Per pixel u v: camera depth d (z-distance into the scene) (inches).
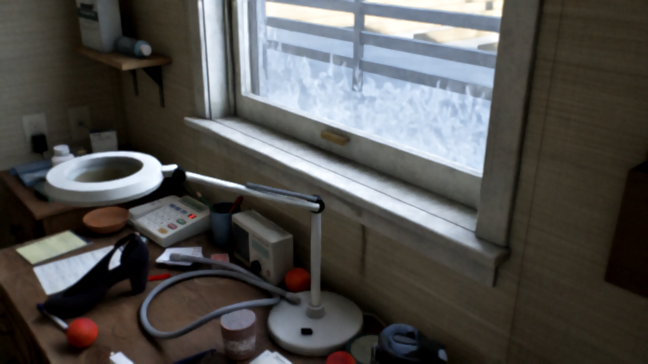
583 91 30.76
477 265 38.59
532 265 35.86
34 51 70.83
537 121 33.23
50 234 62.75
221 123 61.00
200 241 60.30
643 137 29.00
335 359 40.61
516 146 34.06
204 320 42.91
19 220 67.29
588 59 30.15
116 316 48.20
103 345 44.74
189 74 63.71
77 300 47.67
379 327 47.13
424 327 44.73
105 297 50.74
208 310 49.10
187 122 62.53
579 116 31.26
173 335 43.66
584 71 30.46
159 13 65.61
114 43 68.44
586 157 31.52
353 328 45.49
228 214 57.71
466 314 41.06
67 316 48.14
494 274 37.82
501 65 33.49
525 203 35.16
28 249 57.96
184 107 66.56
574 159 32.08
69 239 59.96
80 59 74.64
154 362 43.00
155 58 65.19
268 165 55.13
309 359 43.46
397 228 43.64
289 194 41.45
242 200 61.55
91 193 35.54
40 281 52.92
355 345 43.53
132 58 65.09
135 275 49.93
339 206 48.36
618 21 28.57
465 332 41.56
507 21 32.52
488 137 35.37
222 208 60.50
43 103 73.29
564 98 31.66
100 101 77.94
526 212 35.26
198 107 62.81
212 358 43.47
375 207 42.69
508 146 34.45
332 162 50.52
